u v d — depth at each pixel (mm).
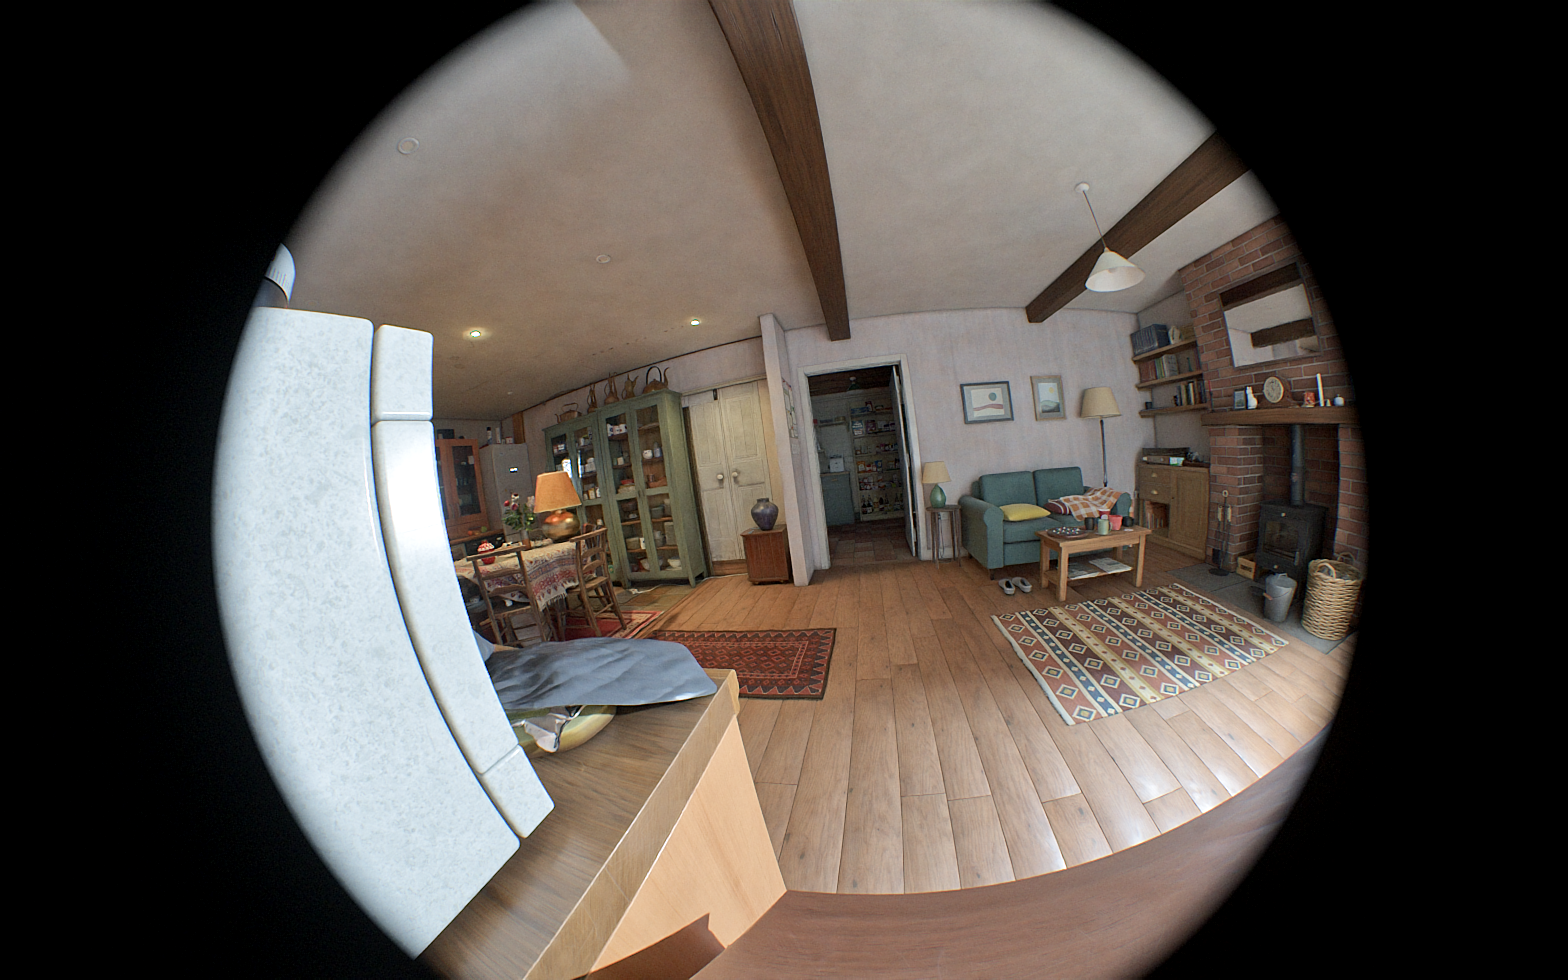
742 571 3970
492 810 105
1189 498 2071
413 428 102
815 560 3778
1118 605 1775
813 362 3442
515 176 829
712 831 228
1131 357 2715
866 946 105
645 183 1152
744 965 86
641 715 256
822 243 1638
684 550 3611
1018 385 3079
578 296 1981
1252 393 1190
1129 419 2847
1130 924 53
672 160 1049
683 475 3688
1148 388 2707
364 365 75
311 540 58
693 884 182
